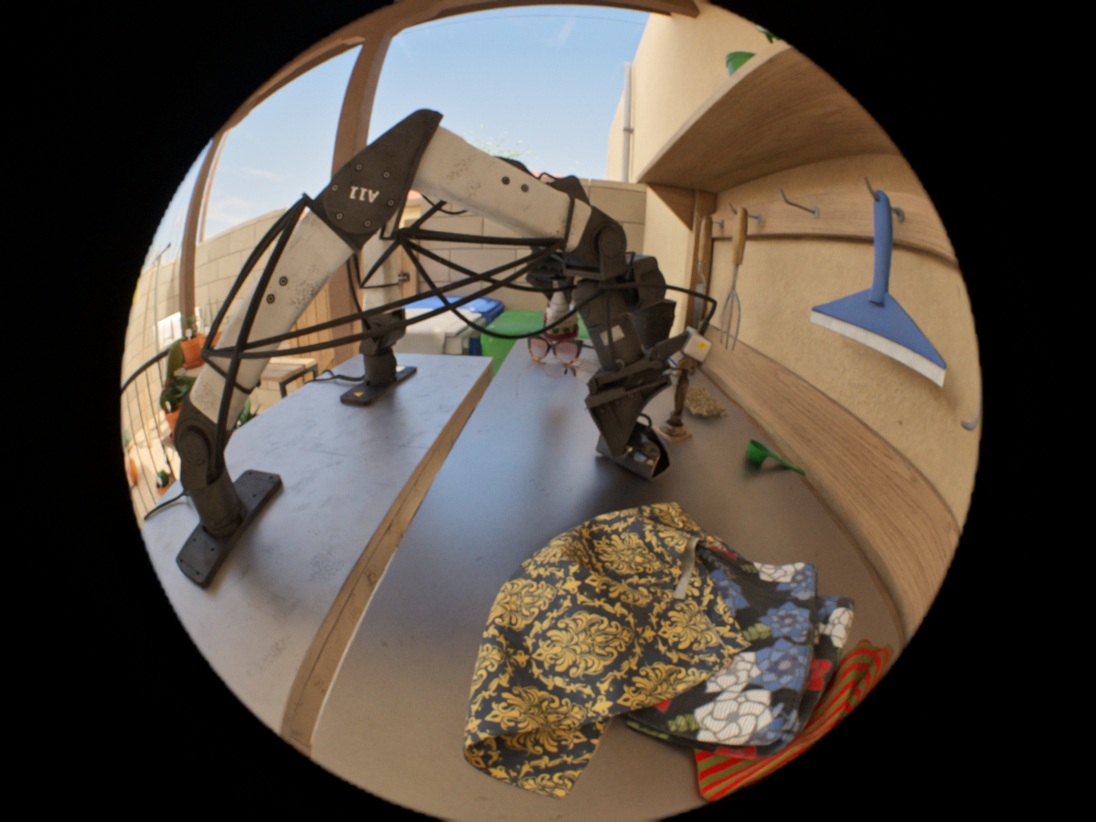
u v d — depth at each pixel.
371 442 0.469
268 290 0.221
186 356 1.014
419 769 0.116
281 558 0.254
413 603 0.247
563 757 0.139
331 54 0.878
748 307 0.744
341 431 0.490
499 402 0.632
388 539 0.346
